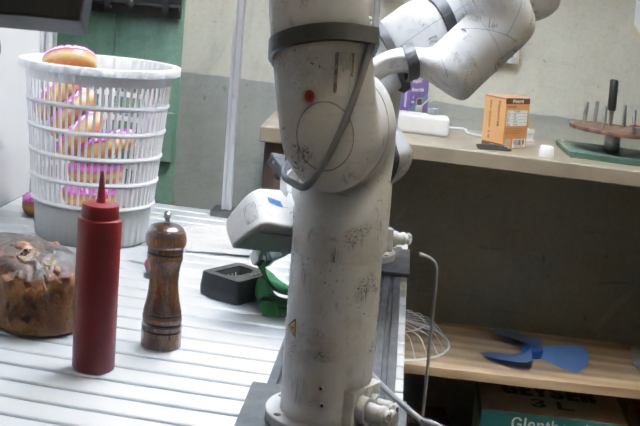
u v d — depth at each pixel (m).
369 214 1.094
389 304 1.669
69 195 1.975
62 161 2.084
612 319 2.833
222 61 2.821
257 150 2.845
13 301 1.412
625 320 2.830
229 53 2.817
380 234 1.106
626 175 2.383
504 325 2.857
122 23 2.571
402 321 1.691
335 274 1.087
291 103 1.006
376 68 1.609
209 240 2.031
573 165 2.390
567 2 2.732
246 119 2.837
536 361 2.616
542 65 2.758
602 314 2.833
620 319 2.831
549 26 2.744
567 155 2.511
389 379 1.325
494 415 2.569
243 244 1.608
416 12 1.718
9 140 2.177
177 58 2.577
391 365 1.376
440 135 2.575
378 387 1.143
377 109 1.010
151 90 1.902
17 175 2.243
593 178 2.390
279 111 1.018
